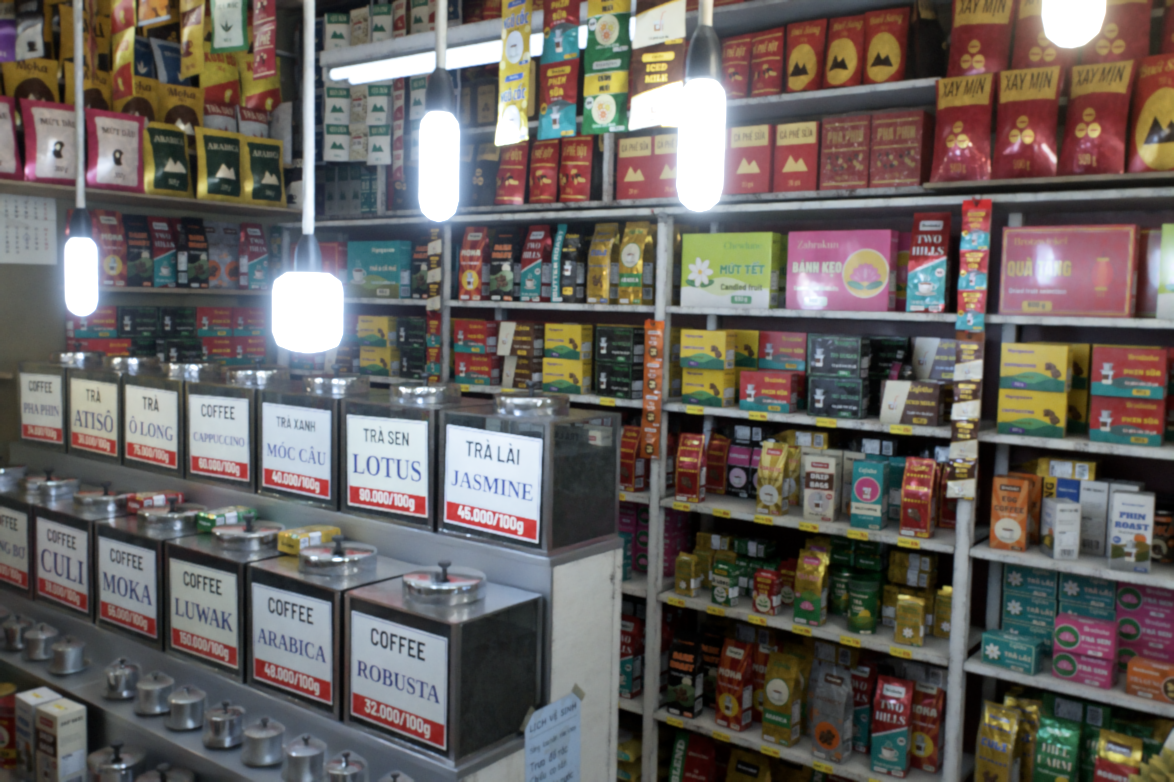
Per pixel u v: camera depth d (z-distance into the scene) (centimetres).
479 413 210.6
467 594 193.7
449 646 189.9
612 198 341.8
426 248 390.9
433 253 377.5
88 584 258.9
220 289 400.7
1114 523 251.1
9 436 360.8
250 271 413.1
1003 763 271.3
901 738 289.2
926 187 269.5
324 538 229.5
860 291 287.8
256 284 415.7
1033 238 259.3
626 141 338.4
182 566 232.1
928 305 276.4
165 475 278.9
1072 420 272.9
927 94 290.2
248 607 218.1
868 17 292.1
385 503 227.2
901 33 287.0
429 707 186.7
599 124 135.3
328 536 230.4
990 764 273.7
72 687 240.7
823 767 298.0
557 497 202.8
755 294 306.7
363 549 217.5
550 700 202.7
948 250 277.2
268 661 214.7
